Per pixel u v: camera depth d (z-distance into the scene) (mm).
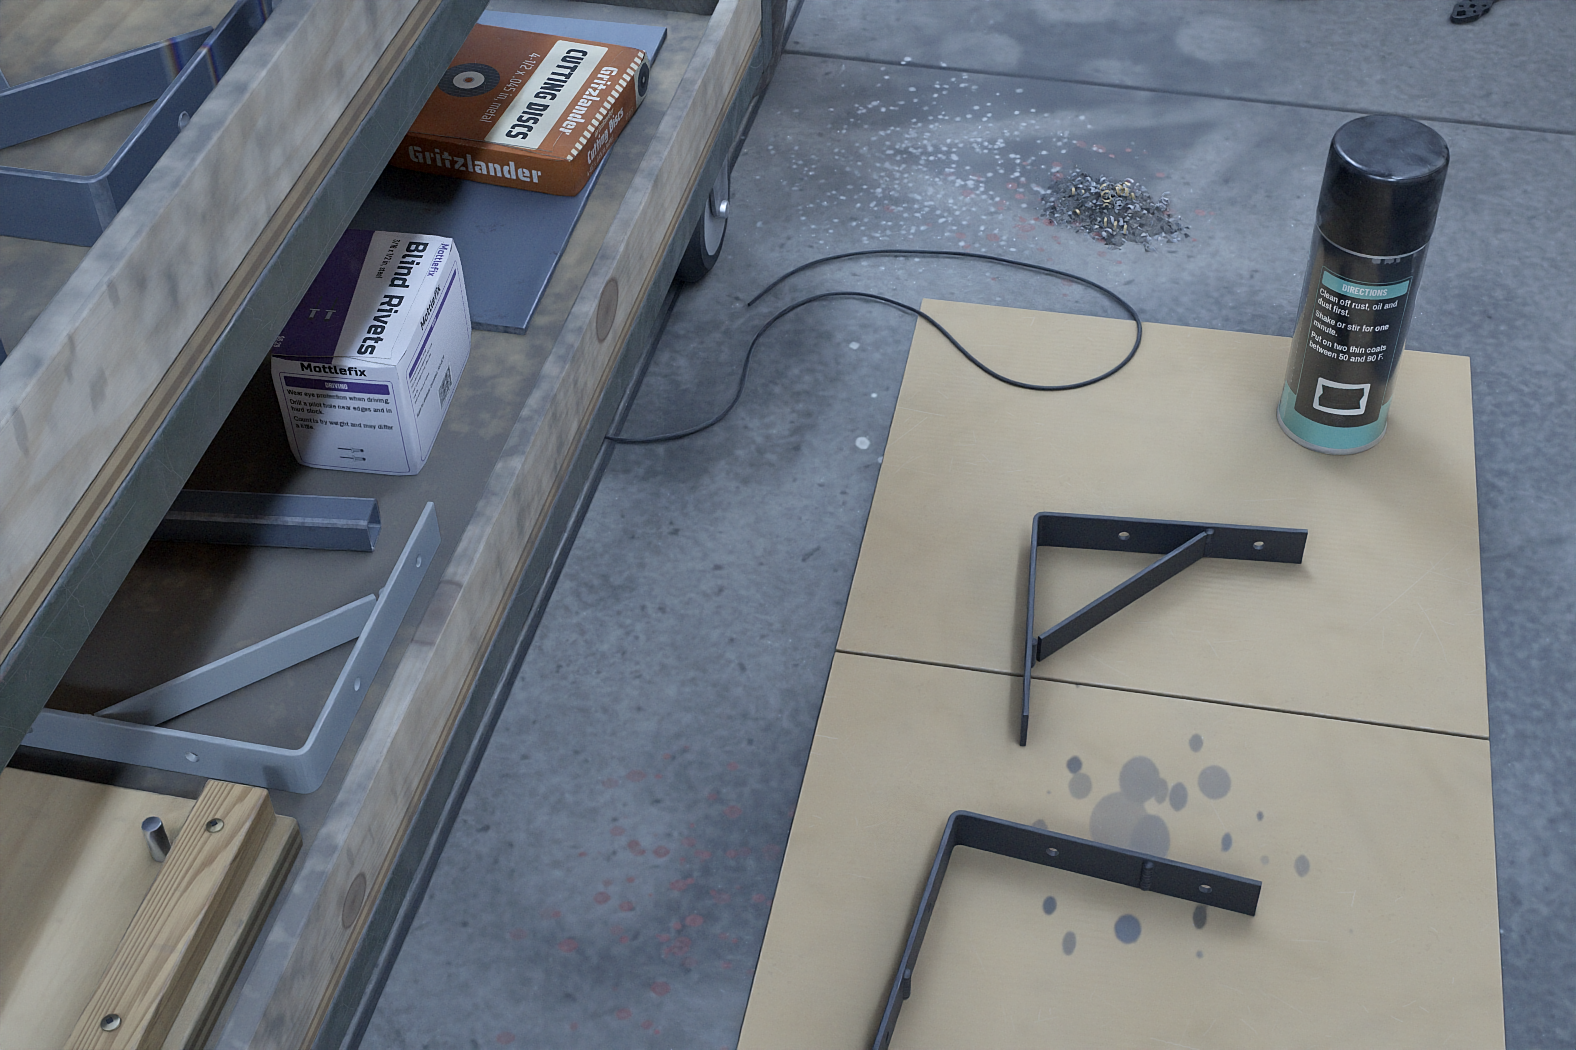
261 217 644
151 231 578
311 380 965
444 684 879
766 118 1531
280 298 666
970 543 1203
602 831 1065
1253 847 1045
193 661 919
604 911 1030
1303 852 1042
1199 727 1101
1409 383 1296
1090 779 1078
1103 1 1639
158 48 687
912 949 978
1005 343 1333
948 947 1006
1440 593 1167
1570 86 1538
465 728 916
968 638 1150
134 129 646
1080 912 1019
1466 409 1278
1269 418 1276
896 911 1021
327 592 947
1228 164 1476
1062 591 1174
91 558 571
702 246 1345
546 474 981
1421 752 1086
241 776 865
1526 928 1011
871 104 1541
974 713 1111
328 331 972
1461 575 1177
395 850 852
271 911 822
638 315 1107
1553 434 1265
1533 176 1457
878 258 1406
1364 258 1152
